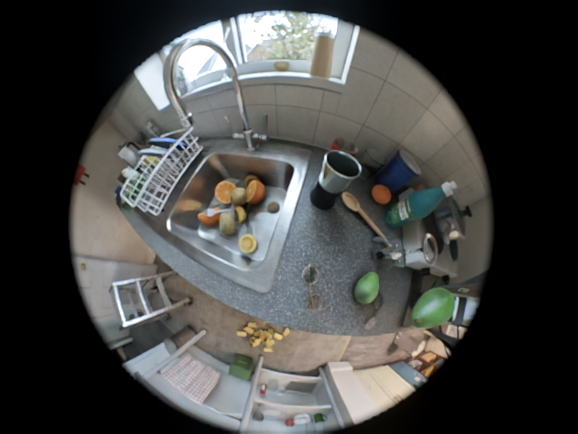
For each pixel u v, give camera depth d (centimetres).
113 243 48.0
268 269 24.8
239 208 39.8
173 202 31.0
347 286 23.2
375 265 24.3
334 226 27.8
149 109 20.4
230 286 23.7
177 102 7.7
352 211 29.0
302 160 34.5
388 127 18.9
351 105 19.0
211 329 86.6
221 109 28.7
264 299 22.9
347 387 34.1
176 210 31.6
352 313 20.9
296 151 36.0
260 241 43.0
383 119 17.8
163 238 27.1
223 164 43.5
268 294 23.2
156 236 27.5
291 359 76.4
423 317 5.2
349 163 19.4
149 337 65.5
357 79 11.6
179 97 7.4
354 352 73.4
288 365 73.4
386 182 27.1
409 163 21.1
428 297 6.3
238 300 22.7
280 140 38.6
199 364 40.9
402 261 15.9
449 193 8.4
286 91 20.8
